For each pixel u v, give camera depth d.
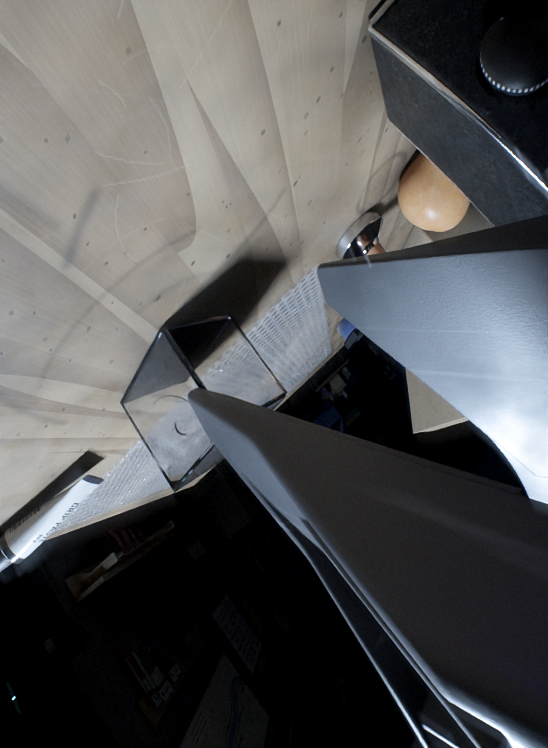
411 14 0.141
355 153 0.242
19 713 4.252
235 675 2.285
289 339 0.503
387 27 0.146
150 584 2.071
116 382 0.253
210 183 0.171
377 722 3.976
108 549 2.105
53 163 0.109
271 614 3.473
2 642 1.670
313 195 0.249
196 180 0.163
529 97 0.125
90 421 0.267
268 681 2.589
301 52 0.144
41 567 1.587
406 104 0.177
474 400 0.108
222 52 0.120
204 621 2.330
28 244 0.125
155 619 1.982
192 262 0.211
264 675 2.604
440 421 0.569
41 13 0.077
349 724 3.127
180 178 0.155
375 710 4.186
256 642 2.854
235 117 0.149
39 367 0.180
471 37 0.131
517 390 0.097
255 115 0.156
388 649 0.073
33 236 0.124
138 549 2.341
